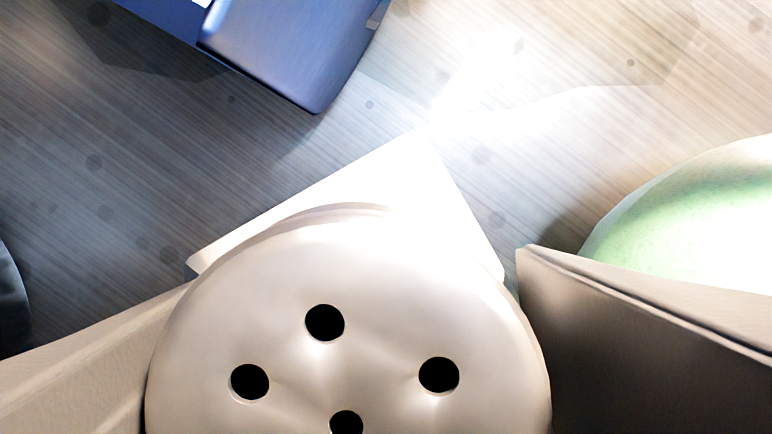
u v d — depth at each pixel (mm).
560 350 68
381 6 125
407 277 52
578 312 61
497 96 144
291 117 146
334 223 53
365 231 52
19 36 146
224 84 146
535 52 143
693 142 145
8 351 143
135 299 152
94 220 150
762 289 92
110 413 52
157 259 151
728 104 144
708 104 144
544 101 145
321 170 147
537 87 144
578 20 142
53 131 148
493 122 145
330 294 53
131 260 151
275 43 66
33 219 150
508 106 145
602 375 57
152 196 149
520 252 81
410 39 143
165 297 71
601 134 145
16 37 146
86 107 147
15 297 147
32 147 148
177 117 147
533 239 148
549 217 147
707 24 142
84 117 147
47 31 146
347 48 116
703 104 144
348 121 146
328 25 88
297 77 87
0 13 145
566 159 146
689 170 113
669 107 144
